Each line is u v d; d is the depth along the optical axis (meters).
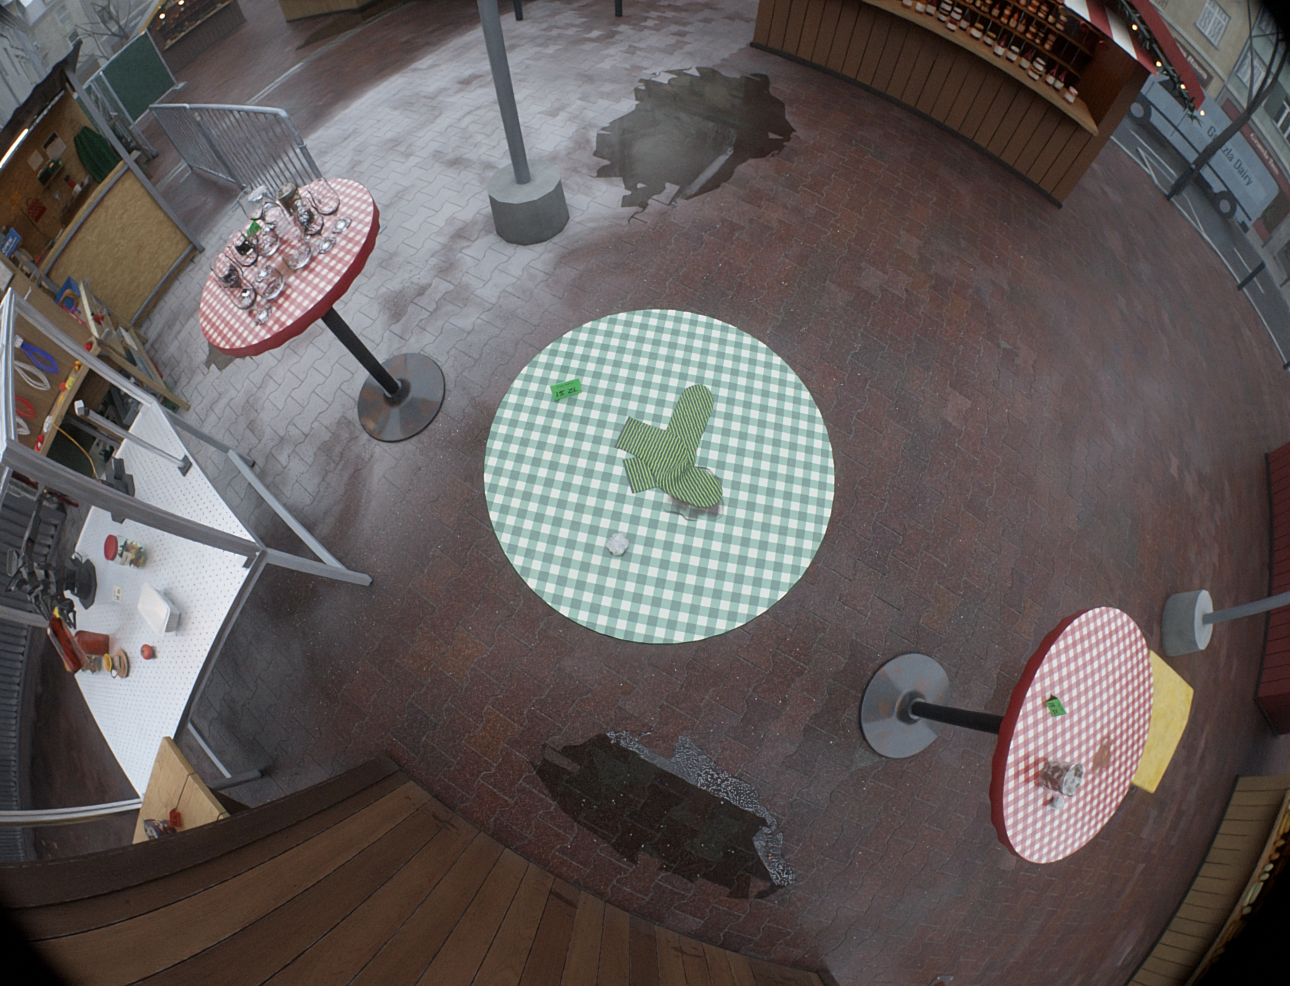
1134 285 2.599
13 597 1.351
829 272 2.409
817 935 1.281
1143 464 2.010
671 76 3.168
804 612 1.822
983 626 1.758
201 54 5.966
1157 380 2.246
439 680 1.731
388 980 0.524
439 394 2.140
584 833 1.519
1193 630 1.337
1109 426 2.103
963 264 2.484
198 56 5.958
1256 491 1.870
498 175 2.282
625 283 2.367
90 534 1.130
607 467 0.931
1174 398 2.198
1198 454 2.026
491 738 1.655
